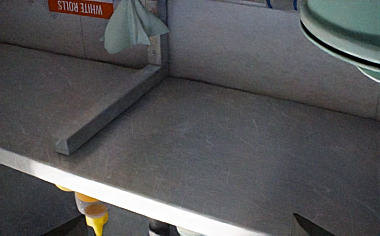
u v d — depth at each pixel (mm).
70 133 796
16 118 900
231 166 770
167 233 928
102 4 1028
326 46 222
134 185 734
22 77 1043
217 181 739
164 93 968
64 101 950
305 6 242
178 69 1024
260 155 792
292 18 870
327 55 871
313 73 898
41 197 1261
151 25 884
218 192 718
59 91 985
